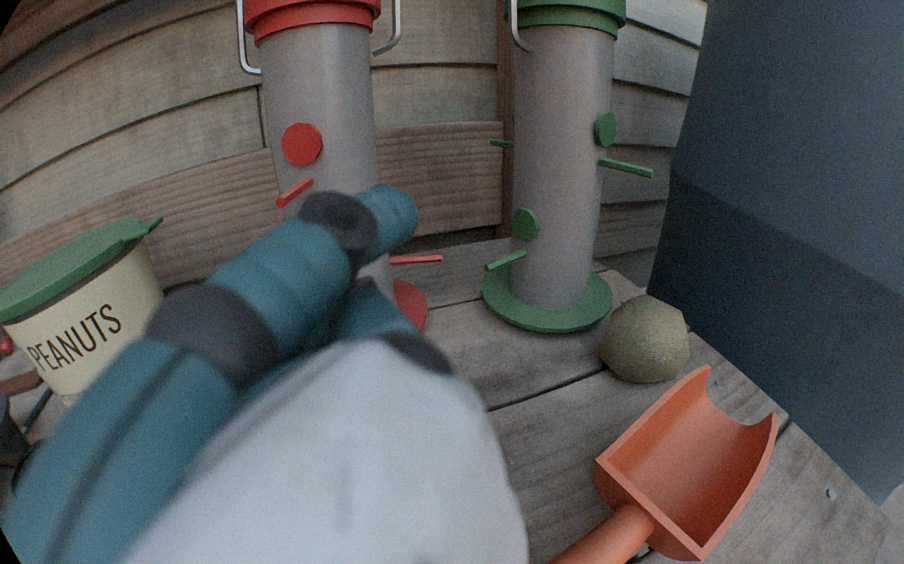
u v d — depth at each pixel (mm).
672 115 535
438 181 386
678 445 140
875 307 125
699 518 102
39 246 197
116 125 239
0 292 85
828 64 120
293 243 50
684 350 177
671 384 199
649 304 191
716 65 242
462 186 400
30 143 171
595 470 122
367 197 73
